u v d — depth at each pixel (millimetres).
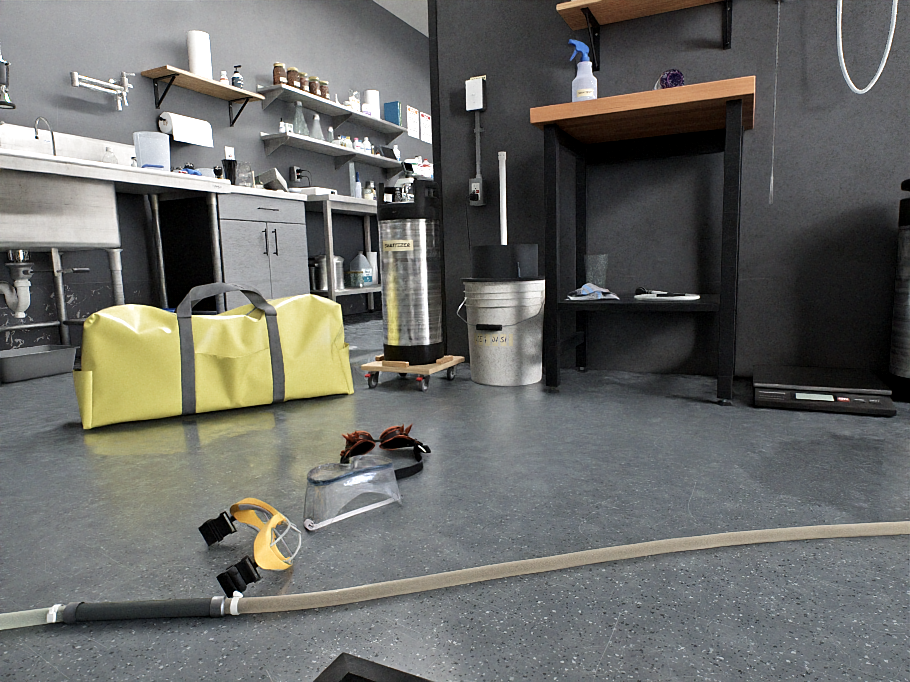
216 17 3829
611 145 2145
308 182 4674
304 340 1900
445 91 2471
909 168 1833
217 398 1781
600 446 1396
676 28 2063
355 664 652
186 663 670
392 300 2068
